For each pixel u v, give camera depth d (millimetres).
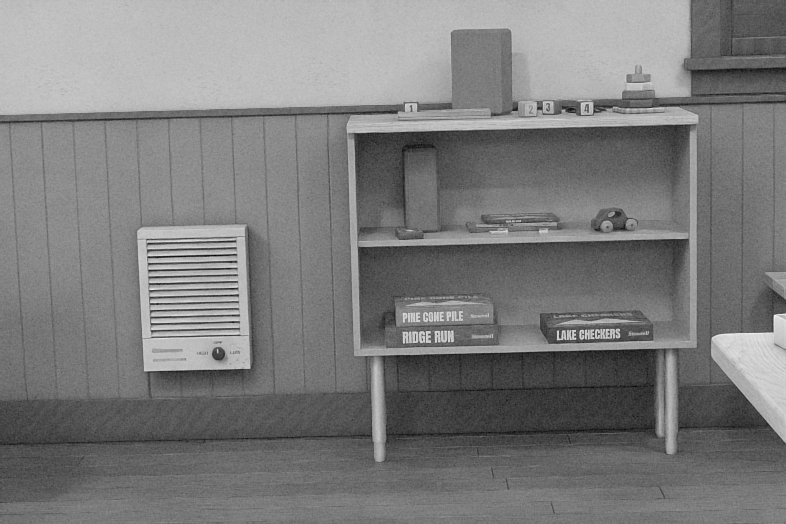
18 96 4798
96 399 4926
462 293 4843
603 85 4787
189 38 4771
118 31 4769
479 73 4598
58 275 4874
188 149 4817
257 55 4778
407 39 4770
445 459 4659
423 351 4570
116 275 4873
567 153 4781
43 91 4796
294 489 4413
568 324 4603
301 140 4812
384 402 4635
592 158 4783
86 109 4803
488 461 4628
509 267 4831
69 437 4936
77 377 4919
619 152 4780
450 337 4573
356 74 4785
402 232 4548
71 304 4887
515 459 4641
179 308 4805
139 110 4803
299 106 4799
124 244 4859
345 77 4786
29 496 4414
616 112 4606
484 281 4837
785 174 4822
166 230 4769
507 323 4856
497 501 4261
